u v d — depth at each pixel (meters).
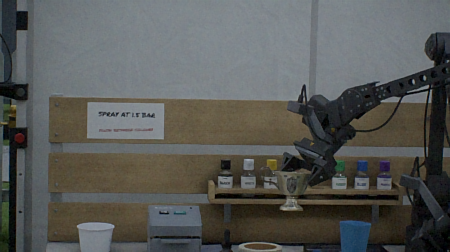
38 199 3.238
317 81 3.281
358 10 3.273
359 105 2.712
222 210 3.073
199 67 3.246
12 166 5.076
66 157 3.021
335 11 3.267
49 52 3.203
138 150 3.251
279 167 3.077
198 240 2.819
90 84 3.222
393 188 3.074
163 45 3.230
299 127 3.072
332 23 3.270
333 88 3.287
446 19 3.300
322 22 3.267
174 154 3.047
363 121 3.087
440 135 2.924
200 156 3.054
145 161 3.041
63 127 3.013
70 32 3.204
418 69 3.306
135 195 3.262
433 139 2.927
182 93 3.248
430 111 3.102
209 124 3.048
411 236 3.004
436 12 3.296
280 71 3.270
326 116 2.774
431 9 3.293
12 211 5.093
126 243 3.046
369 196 3.090
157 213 2.855
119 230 3.052
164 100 3.031
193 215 2.852
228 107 3.049
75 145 3.234
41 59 3.203
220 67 3.252
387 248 3.064
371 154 3.316
